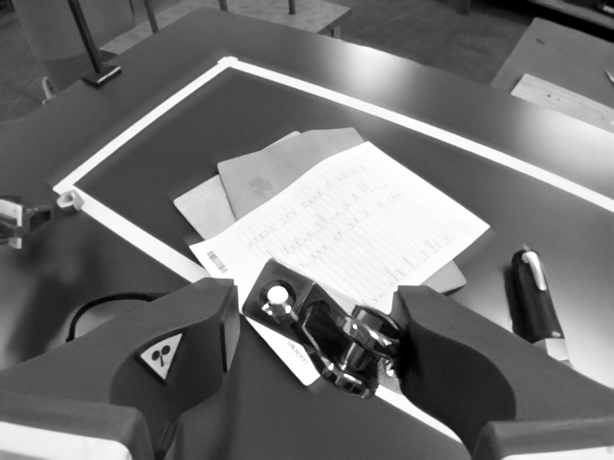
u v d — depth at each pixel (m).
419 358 0.096
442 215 0.534
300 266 0.488
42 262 0.518
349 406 0.400
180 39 0.857
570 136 0.625
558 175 0.574
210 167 0.609
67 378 0.069
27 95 2.255
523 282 0.444
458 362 0.089
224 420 0.396
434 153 0.608
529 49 1.199
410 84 0.716
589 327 0.434
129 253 0.521
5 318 0.469
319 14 1.640
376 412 0.396
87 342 0.081
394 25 2.490
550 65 1.144
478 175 0.578
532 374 0.076
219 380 0.103
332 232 0.510
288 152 0.599
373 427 0.387
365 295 0.458
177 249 0.522
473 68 2.176
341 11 1.651
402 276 0.462
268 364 0.429
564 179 0.569
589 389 0.070
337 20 1.623
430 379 0.095
